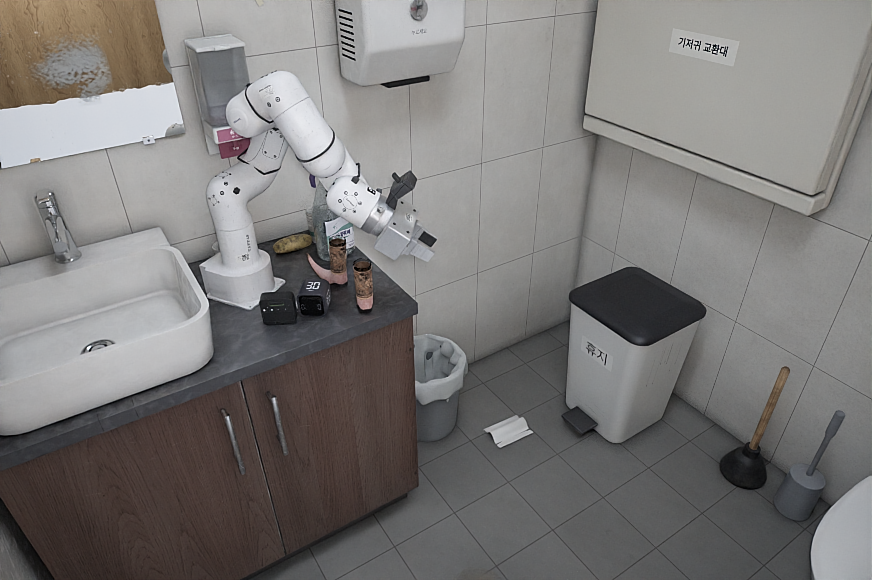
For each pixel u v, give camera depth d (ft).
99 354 3.286
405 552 5.349
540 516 5.650
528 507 5.735
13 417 3.206
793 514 5.538
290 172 4.969
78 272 4.043
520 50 5.664
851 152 4.603
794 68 4.444
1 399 3.109
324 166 3.503
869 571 3.551
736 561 5.235
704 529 5.509
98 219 4.312
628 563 5.238
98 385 3.391
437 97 5.408
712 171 5.327
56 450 3.380
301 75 4.636
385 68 4.517
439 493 5.879
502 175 6.295
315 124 3.462
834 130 4.348
